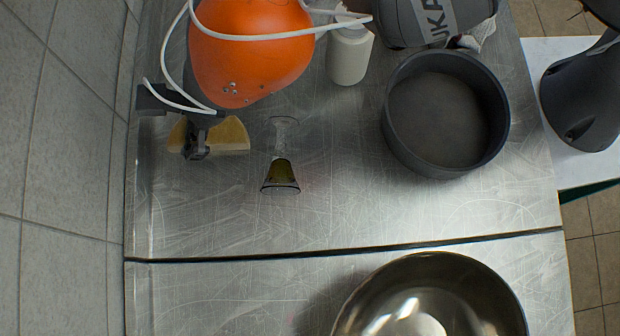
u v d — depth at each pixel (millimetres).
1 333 308
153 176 685
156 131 707
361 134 701
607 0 294
